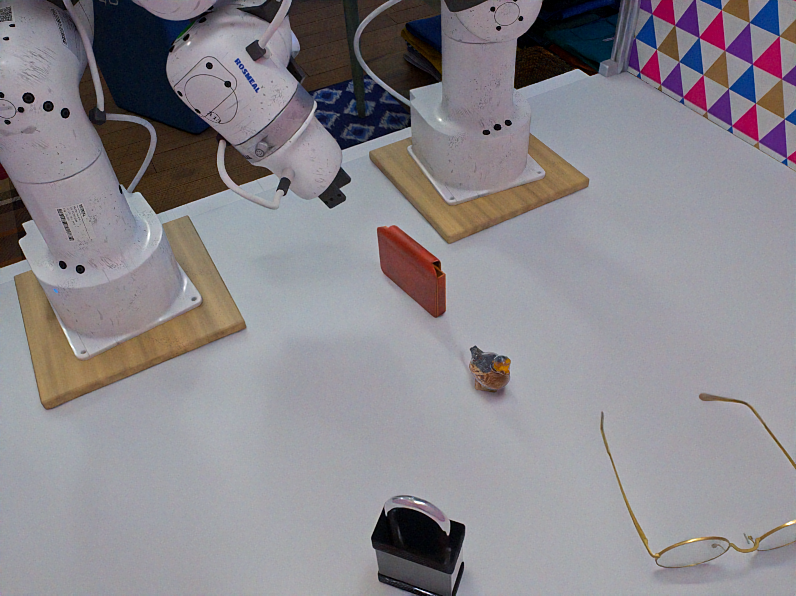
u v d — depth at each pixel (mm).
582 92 978
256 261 766
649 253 742
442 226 771
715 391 615
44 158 551
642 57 977
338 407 624
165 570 527
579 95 973
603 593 499
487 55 707
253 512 557
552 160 847
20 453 607
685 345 653
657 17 926
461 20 600
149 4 483
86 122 569
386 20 3065
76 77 560
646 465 568
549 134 909
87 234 610
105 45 2406
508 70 732
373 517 548
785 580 498
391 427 606
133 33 2272
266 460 589
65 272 635
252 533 544
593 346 657
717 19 845
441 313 688
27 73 511
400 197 832
